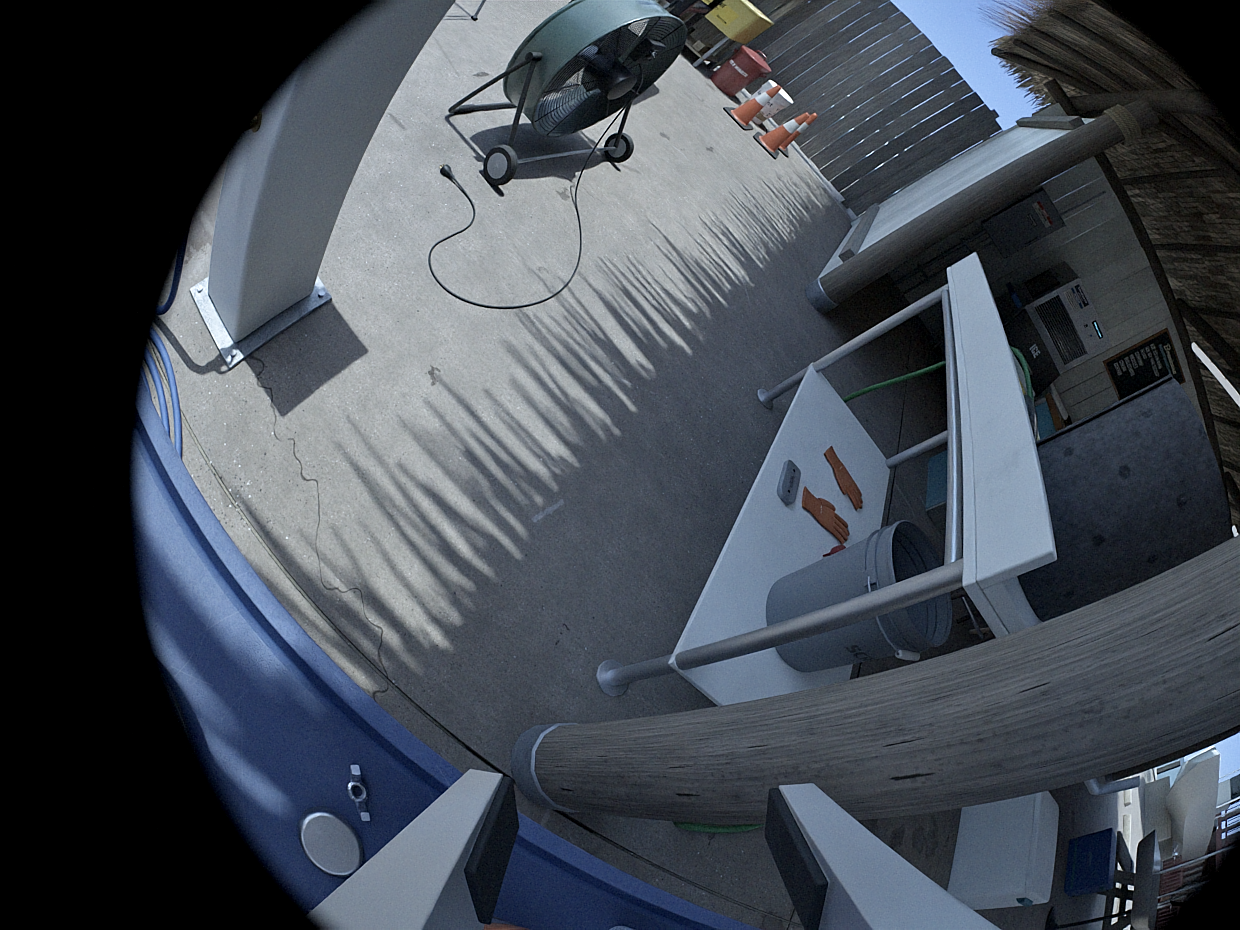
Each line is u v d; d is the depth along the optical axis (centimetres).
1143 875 79.2
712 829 123.3
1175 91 146.5
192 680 15.4
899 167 440.0
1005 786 42.0
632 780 72.4
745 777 59.5
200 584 17.9
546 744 92.7
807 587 128.8
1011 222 398.4
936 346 493.9
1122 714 34.7
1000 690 43.5
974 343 117.8
